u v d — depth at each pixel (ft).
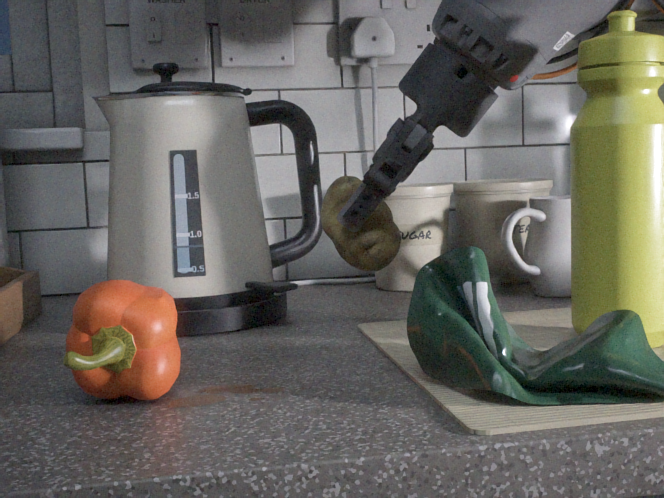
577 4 2.195
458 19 2.239
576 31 2.294
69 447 1.519
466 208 3.169
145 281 2.454
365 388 1.830
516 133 3.504
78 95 3.697
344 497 1.416
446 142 3.456
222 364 2.087
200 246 2.448
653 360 1.772
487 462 1.455
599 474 1.495
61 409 1.755
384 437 1.512
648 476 1.513
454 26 2.261
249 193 2.570
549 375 1.679
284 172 3.352
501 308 2.682
